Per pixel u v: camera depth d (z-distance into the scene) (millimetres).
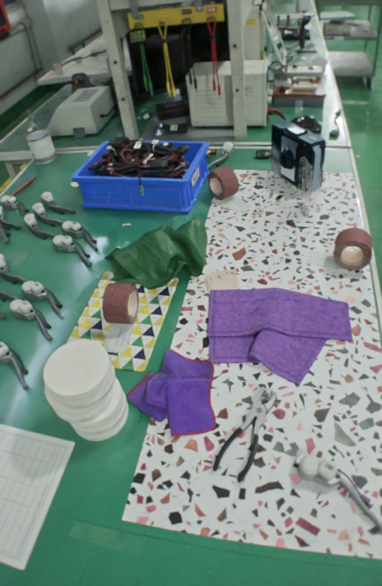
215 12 1087
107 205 1155
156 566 527
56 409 601
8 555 550
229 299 850
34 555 550
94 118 1520
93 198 1157
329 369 714
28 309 878
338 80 3940
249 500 576
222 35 1594
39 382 771
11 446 678
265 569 508
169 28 1488
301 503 562
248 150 1319
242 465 615
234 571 511
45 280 979
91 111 1491
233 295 857
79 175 1131
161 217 1103
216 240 1003
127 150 1180
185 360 758
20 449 673
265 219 1041
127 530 566
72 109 1496
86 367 593
